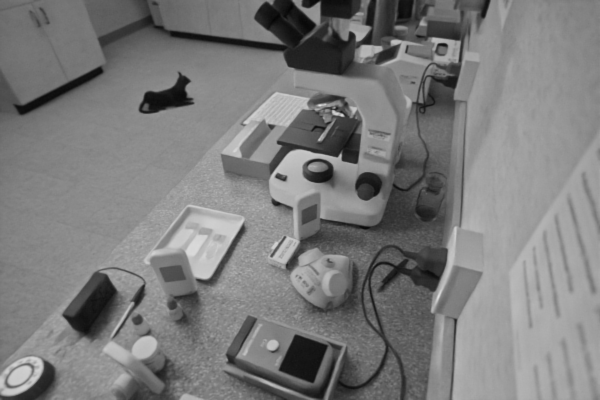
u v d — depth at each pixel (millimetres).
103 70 3536
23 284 1709
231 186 853
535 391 244
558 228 267
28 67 2773
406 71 1097
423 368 543
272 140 909
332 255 647
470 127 841
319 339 530
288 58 613
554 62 366
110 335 577
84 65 3209
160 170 2368
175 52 3898
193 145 2585
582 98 282
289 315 607
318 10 3477
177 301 625
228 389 519
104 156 2478
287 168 825
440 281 505
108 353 442
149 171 2359
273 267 681
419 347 567
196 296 633
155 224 760
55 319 597
